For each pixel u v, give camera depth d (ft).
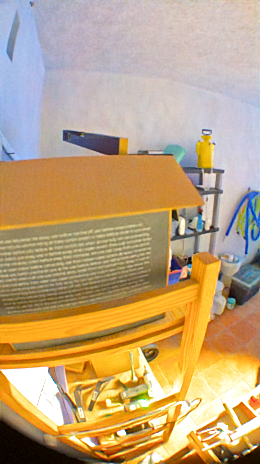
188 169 5.933
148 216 1.063
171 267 7.170
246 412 1.704
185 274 6.983
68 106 5.181
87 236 0.930
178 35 3.378
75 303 0.975
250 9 2.141
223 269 9.147
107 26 2.957
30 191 0.607
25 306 0.837
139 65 5.046
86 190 0.688
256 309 7.390
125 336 1.139
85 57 4.243
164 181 0.850
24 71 2.595
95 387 2.209
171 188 0.830
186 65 4.910
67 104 5.151
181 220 6.328
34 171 0.676
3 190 0.570
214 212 7.044
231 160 8.499
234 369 4.678
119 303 0.910
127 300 0.937
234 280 8.078
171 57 4.471
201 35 3.309
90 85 5.287
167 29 3.157
